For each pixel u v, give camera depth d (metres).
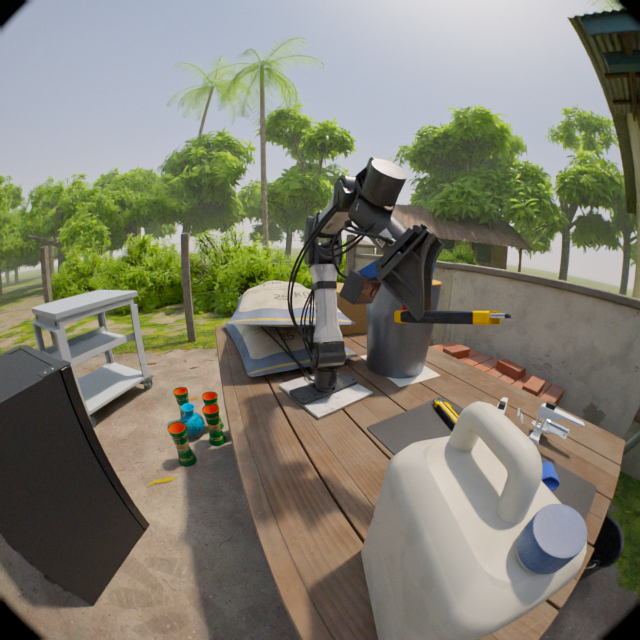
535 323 1.451
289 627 0.405
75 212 7.201
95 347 1.459
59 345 0.997
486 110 7.719
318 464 0.444
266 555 0.248
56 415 0.435
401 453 0.199
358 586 0.202
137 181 9.512
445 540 0.106
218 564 0.632
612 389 0.856
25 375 0.388
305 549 0.263
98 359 2.224
